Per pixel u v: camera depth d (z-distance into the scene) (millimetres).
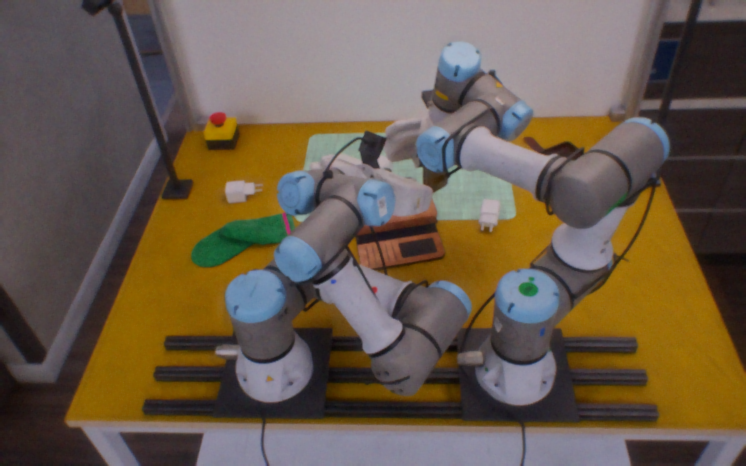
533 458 1661
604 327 1160
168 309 1254
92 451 2004
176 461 1963
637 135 808
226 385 1091
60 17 2260
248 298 953
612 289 1222
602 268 961
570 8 1435
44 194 2159
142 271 1332
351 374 1098
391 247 1328
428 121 1105
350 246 1347
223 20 1496
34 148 2105
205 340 1174
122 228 2697
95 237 2497
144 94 1322
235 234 1355
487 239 1337
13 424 2090
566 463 1646
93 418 1092
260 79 1600
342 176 903
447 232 1359
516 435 1070
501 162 843
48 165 2183
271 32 1511
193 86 1624
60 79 2259
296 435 1749
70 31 2325
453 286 950
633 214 1363
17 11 2019
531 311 904
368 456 1693
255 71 1585
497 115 930
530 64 1535
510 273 956
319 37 1514
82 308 2375
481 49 1515
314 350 1131
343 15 1473
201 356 1170
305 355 1073
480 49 1515
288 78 1594
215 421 1073
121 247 2655
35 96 2111
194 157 1604
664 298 1199
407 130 1083
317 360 1116
